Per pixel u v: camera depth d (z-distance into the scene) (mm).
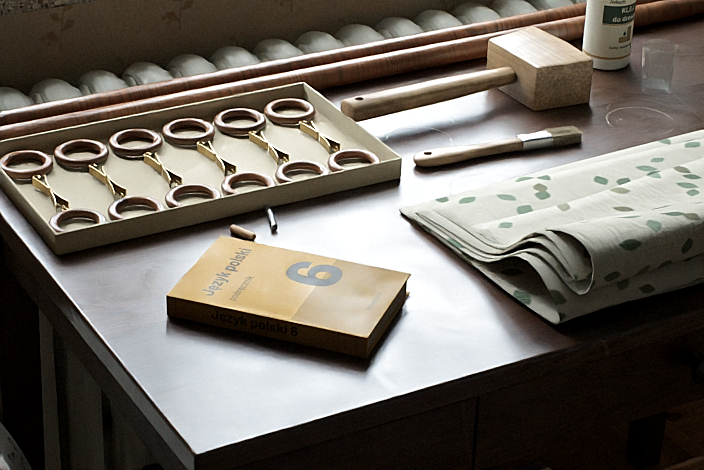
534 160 1941
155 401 1506
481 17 2365
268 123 2000
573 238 1641
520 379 1586
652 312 1659
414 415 1541
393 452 1601
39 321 2190
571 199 1826
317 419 1489
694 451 2767
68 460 2343
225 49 2236
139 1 2214
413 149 1957
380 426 1579
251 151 1935
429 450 1623
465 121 2026
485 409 1636
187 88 2037
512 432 1667
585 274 1618
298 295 1625
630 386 1722
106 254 1729
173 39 2262
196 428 1472
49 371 2232
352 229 1788
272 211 1818
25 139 1904
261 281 1645
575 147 1973
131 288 1672
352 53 2133
